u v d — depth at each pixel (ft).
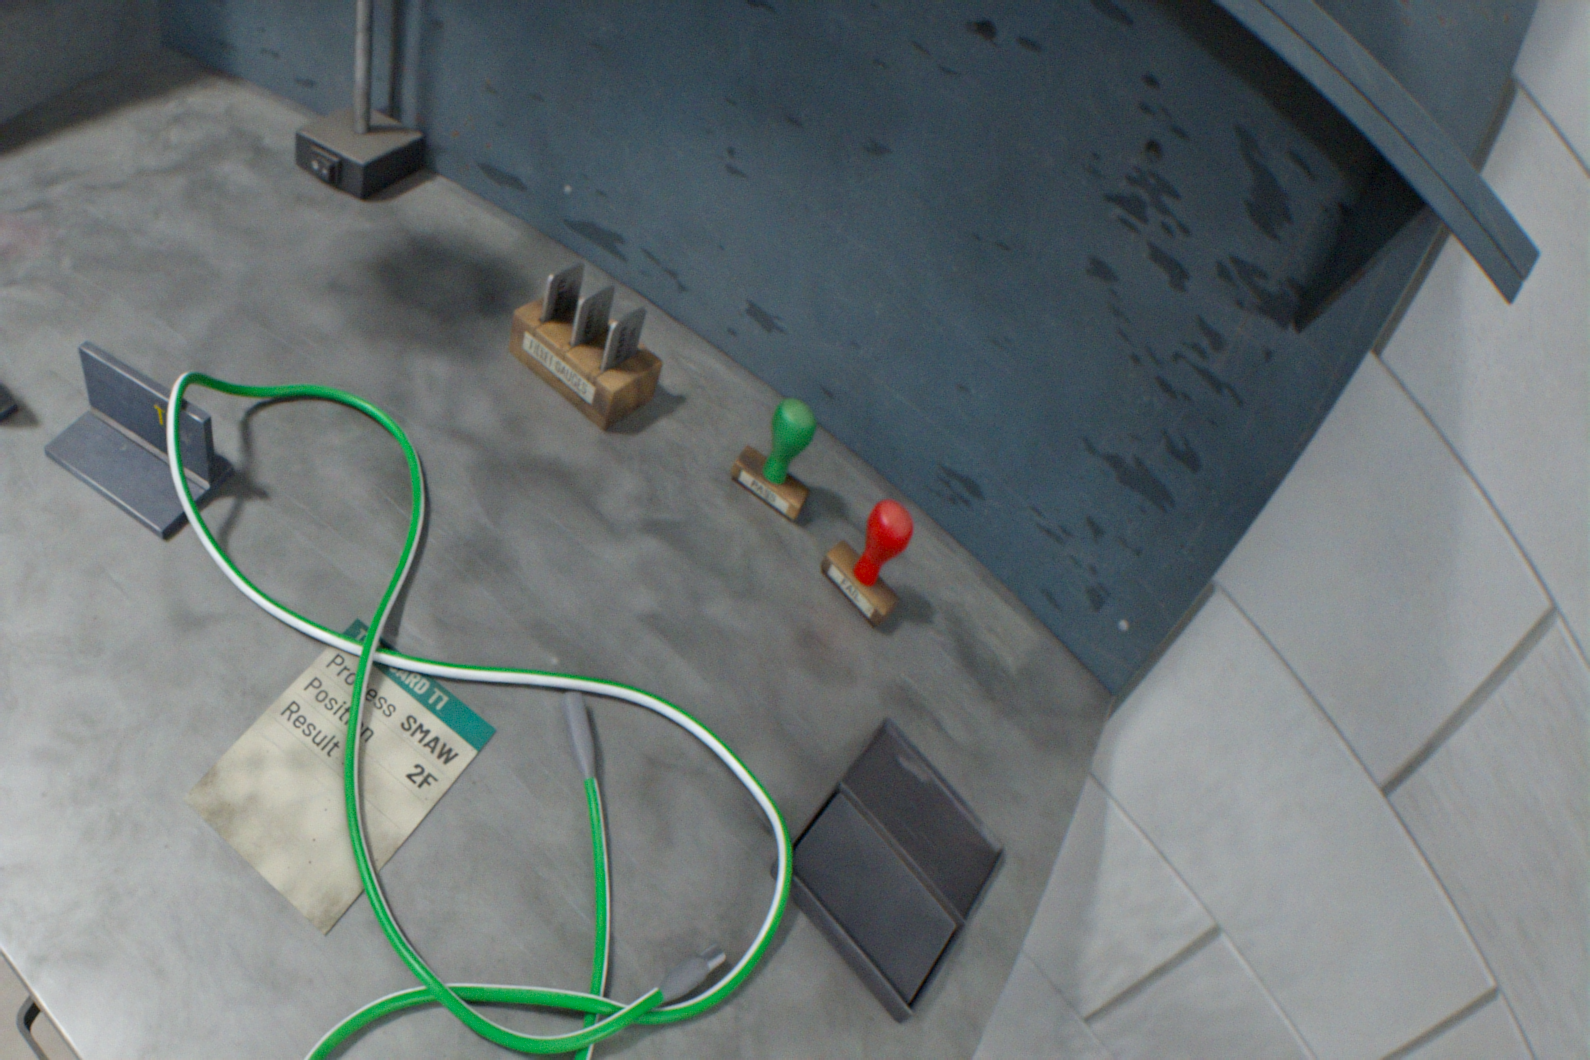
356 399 2.152
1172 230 1.160
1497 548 0.793
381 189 2.596
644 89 1.969
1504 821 0.945
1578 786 0.715
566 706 1.776
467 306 2.353
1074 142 1.236
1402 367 0.867
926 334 1.786
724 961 1.601
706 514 2.038
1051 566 1.822
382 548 1.994
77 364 2.282
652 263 2.293
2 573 1.995
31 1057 4.597
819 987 1.573
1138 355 1.370
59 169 2.735
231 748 1.793
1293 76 0.759
